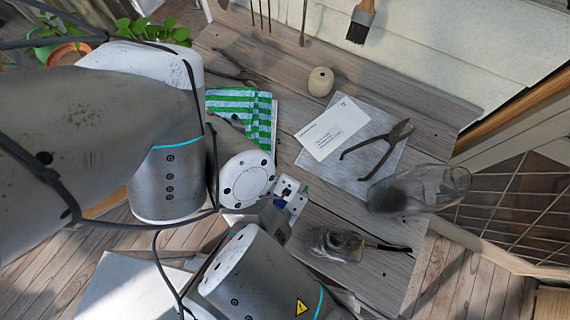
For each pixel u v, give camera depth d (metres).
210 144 0.347
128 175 0.191
